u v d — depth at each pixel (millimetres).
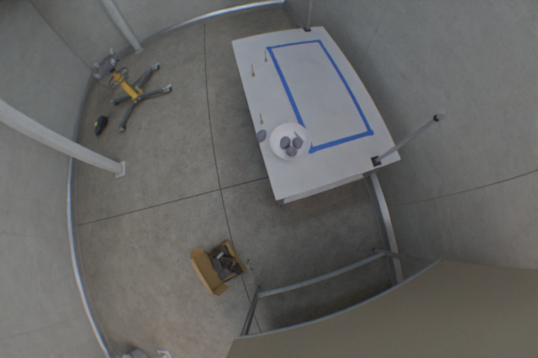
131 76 2148
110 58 1327
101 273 1441
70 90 1603
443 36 539
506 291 240
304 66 1250
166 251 1578
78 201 1650
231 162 1810
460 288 446
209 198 1721
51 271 878
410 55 815
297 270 1571
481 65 415
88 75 2007
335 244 1631
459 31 438
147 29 2065
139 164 1794
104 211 1643
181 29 2353
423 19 594
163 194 1719
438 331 321
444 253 876
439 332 314
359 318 619
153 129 1902
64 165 1538
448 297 447
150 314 1377
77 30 1211
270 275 1557
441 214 900
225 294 1498
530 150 287
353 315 660
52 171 1288
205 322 1407
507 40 232
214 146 1849
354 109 1164
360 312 663
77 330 809
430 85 765
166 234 1621
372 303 698
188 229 1642
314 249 1620
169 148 1842
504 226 441
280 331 698
